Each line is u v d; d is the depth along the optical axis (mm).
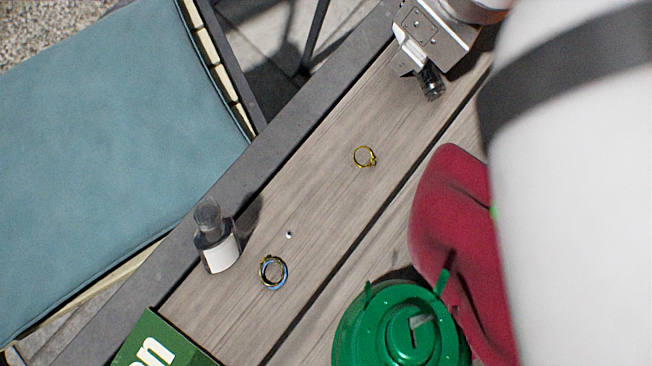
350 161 523
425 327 373
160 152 793
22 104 836
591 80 128
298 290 476
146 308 466
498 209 164
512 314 166
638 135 122
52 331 1222
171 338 456
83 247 756
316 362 453
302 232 496
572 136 132
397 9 592
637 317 120
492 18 425
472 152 525
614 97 126
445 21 444
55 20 1557
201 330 464
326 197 509
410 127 536
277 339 461
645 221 120
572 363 135
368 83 556
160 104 826
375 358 387
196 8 1012
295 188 513
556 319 138
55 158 792
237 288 477
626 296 122
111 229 762
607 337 125
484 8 414
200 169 796
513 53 153
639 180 121
